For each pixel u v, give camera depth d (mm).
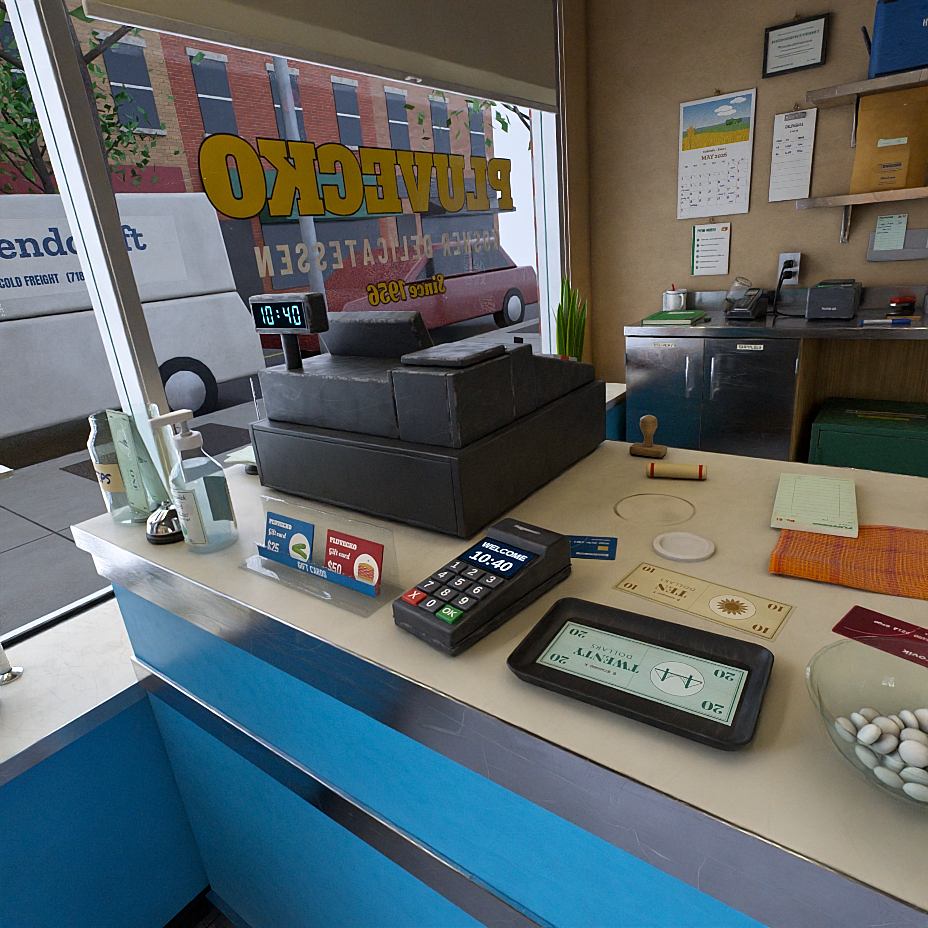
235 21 1325
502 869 580
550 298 2718
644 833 436
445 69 1872
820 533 689
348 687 614
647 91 2492
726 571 637
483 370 750
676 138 2485
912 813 368
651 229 2658
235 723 842
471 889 610
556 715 468
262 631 652
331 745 704
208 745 947
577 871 515
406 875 700
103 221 1189
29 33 1094
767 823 370
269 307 878
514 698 489
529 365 836
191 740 987
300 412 896
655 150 2546
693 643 524
